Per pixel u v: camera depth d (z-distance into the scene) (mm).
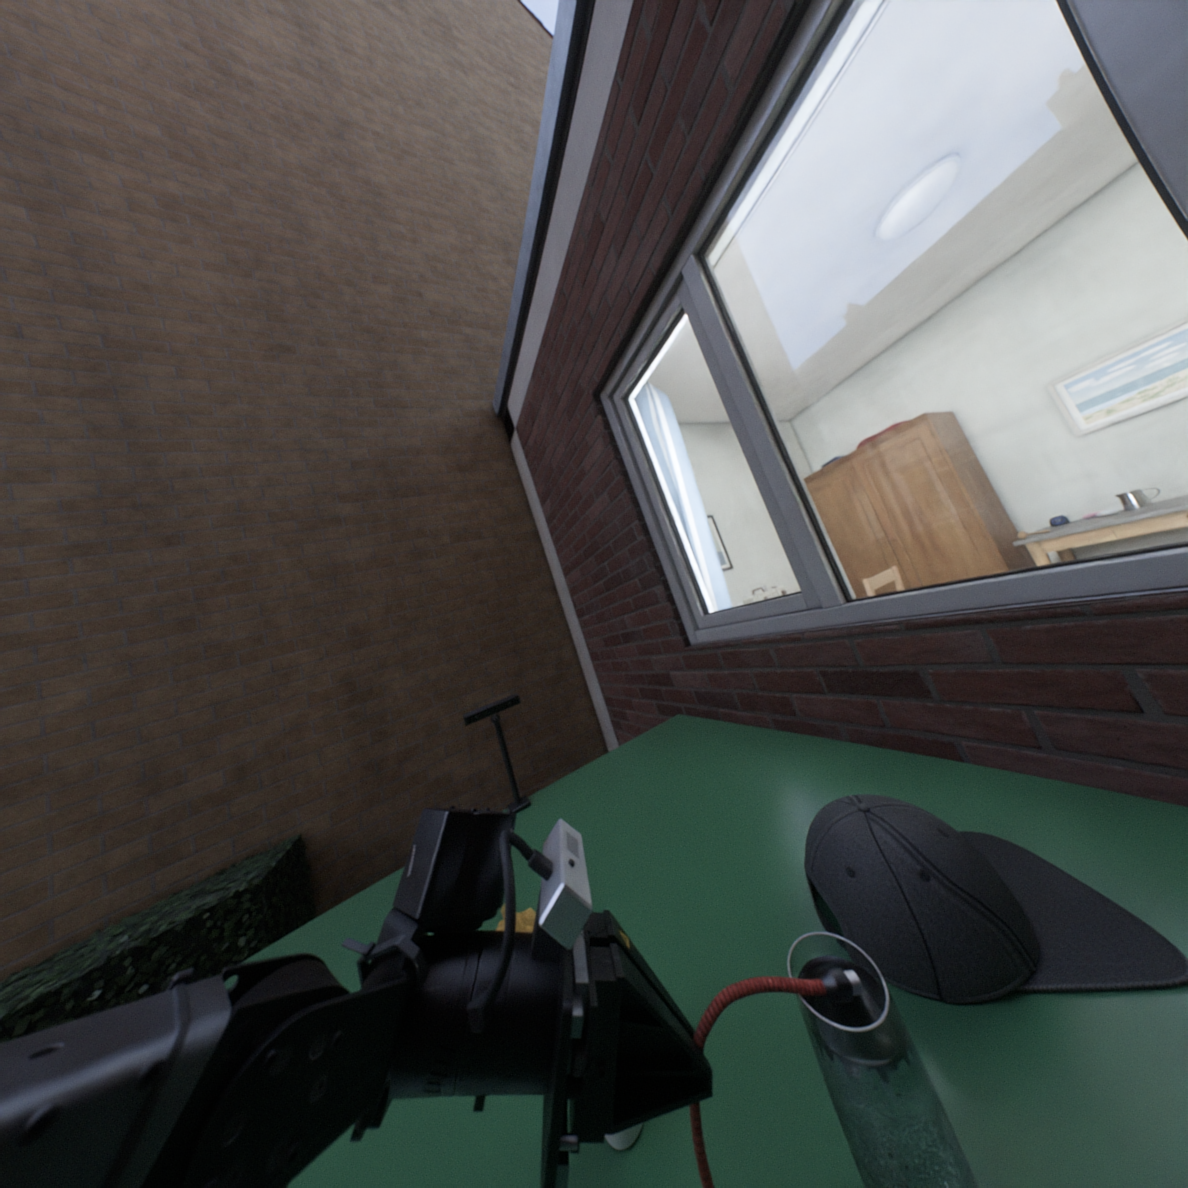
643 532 1471
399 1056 203
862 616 839
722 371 1014
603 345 1409
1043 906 387
